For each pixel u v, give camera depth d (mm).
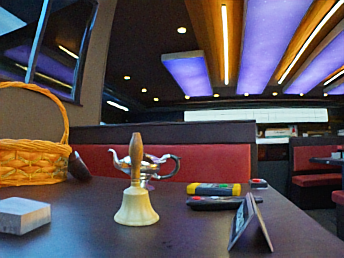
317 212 1917
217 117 8135
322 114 6827
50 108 1314
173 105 8059
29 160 484
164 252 201
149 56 4061
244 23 2363
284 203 369
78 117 1654
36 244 179
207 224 294
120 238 233
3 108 916
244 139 1137
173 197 497
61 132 1438
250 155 1098
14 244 175
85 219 290
